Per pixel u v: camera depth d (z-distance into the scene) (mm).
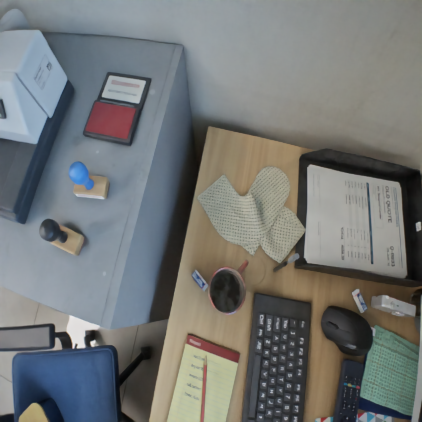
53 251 436
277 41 494
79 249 428
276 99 631
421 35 380
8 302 1302
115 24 542
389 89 506
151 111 508
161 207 597
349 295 579
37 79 409
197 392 527
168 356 554
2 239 444
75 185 447
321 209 626
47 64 425
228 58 561
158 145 501
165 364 549
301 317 557
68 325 1270
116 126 486
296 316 558
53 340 636
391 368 518
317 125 671
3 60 372
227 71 594
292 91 596
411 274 582
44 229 369
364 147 691
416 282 521
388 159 702
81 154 486
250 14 459
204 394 520
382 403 499
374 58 459
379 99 538
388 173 635
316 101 601
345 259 593
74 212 455
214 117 752
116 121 489
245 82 610
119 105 501
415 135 589
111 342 1248
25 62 375
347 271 536
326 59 497
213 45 540
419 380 402
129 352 1235
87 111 513
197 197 648
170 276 845
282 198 643
